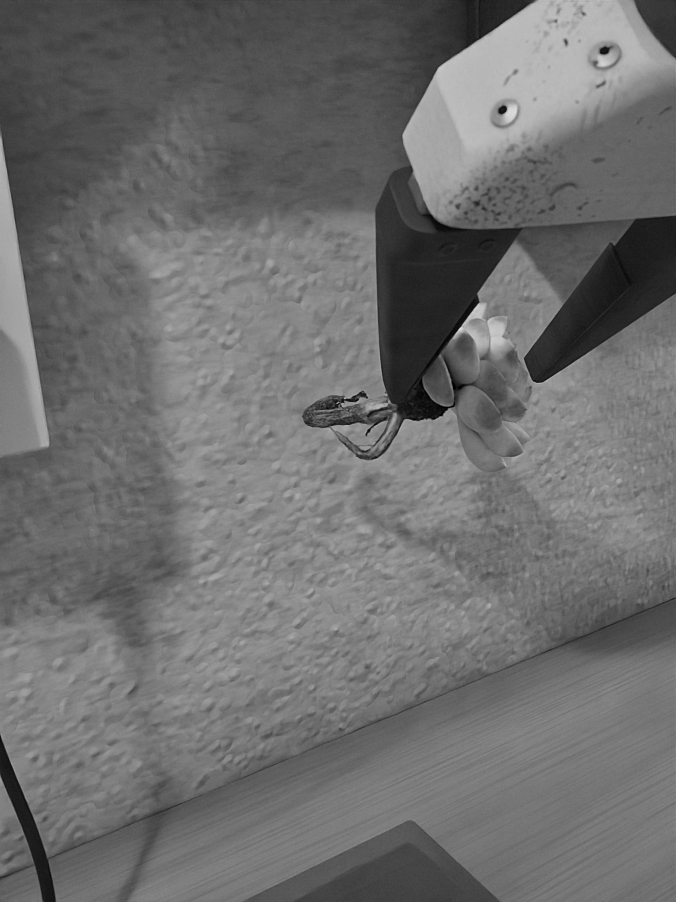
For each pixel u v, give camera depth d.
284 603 0.391
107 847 0.360
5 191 0.251
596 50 0.177
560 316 0.306
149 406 0.340
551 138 0.184
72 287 0.315
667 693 0.439
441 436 0.416
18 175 0.299
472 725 0.423
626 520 0.497
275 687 0.398
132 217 0.321
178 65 0.318
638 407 0.482
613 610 0.508
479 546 0.444
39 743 0.346
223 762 0.392
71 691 0.348
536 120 0.182
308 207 0.356
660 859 0.337
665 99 0.180
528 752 0.402
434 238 0.215
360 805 0.375
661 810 0.361
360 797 0.380
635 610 0.518
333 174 0.358
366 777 0.392
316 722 0.414
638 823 0.355
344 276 0.371
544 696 0.442
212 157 0.331
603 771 0.386
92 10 0.299
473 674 0.461
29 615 0.333
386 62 0.360
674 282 0.275
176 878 0.342
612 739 0.407
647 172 0.203
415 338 0.264
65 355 0.319
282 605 0.391
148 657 0.362
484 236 0.220
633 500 0.496
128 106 0.312
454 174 0.194
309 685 0.408
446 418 0.415
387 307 0.248
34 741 0.345
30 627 0.334
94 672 0.352
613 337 0.460
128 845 0.360
